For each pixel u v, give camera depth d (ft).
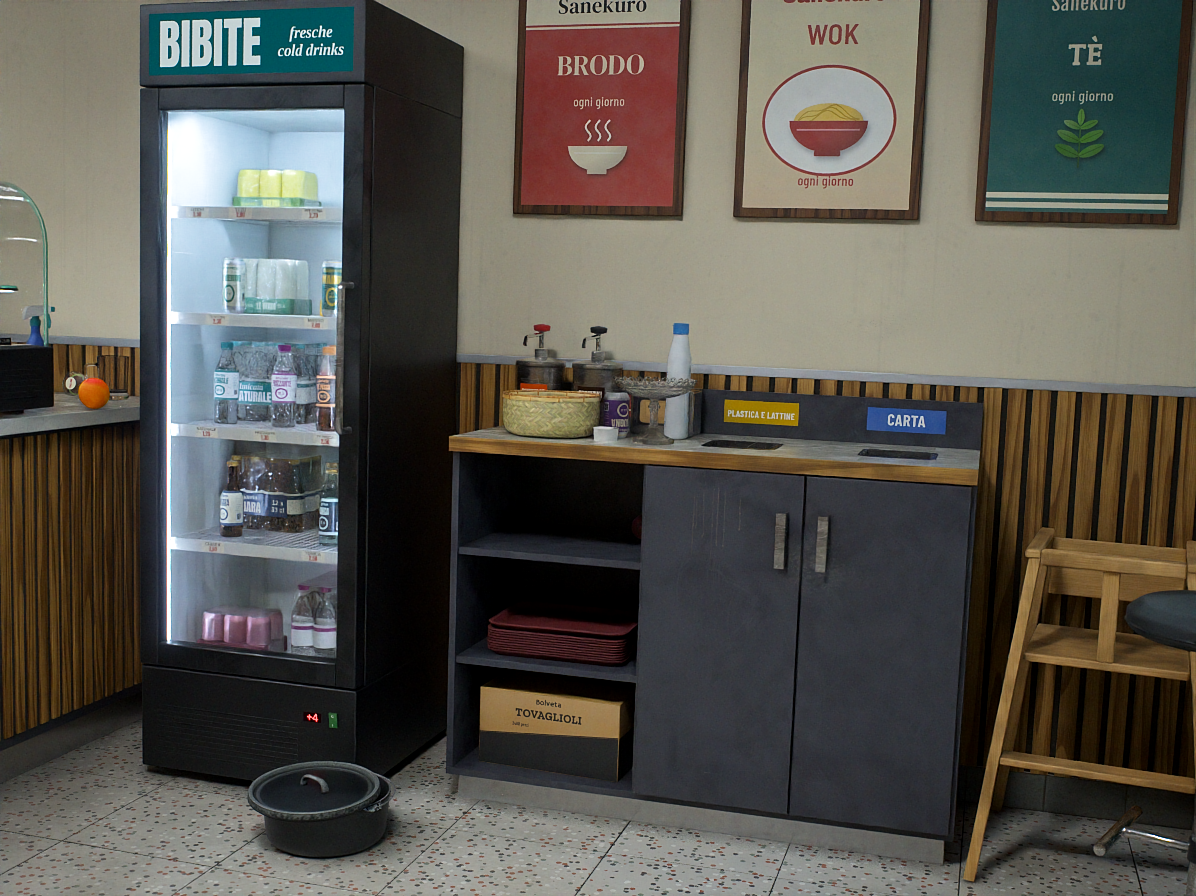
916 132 11.260
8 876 9.558
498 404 12.639
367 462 10.981
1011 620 11.516
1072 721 11.417
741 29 11.587
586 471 12.352
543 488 12.484
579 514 12.410
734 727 10.527
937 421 11.433
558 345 12.403
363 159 10.551
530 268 12.410
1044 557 9.894
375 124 10.705
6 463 11.008
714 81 11.778
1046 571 10.980
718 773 10.598
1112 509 11.168
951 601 9.971
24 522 11.302
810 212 11.567
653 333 12.143
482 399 12.641
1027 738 11.570
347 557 10.907
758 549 10.342
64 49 13.576
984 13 11.103
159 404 11.299
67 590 11.858
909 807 10.201
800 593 10.355
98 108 13.528
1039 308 11.200
